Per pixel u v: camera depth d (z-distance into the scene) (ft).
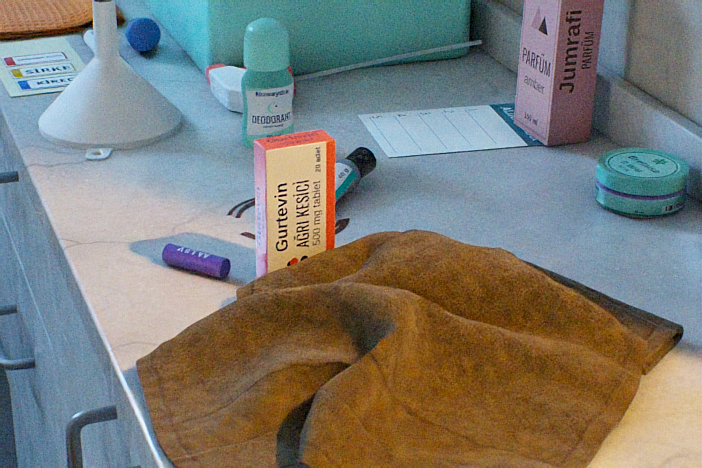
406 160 4.084
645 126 4.043
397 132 4.269
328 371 2.870
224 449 2.745
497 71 4.786
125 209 3.767
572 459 2.723
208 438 2.769
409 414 2.808
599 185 3.796
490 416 2.846
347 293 2.937
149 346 3.124
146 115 4.193
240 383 2.900
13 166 4.935
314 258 3.294
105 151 4.104
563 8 4.016
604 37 4.311
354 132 4.276
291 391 2.840
